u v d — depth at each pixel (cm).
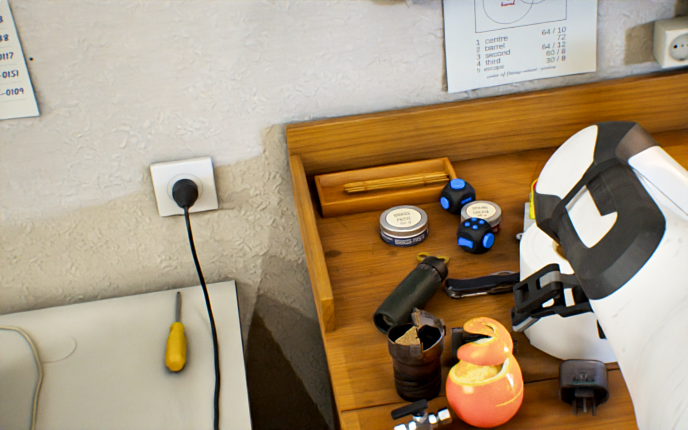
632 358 61.2
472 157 170.5
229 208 172.2
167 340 163.9
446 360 134.1
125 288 177.0
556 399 127.4
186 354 163.9
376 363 134.6
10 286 173.9
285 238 176.4
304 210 153.4
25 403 158.1
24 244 170.5
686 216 79.6
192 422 152.3
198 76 160.4
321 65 162.2
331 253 153.5
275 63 161.0
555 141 171.1
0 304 175.3
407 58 163.5
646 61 169.2
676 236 64.0
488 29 162.7
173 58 158.5
